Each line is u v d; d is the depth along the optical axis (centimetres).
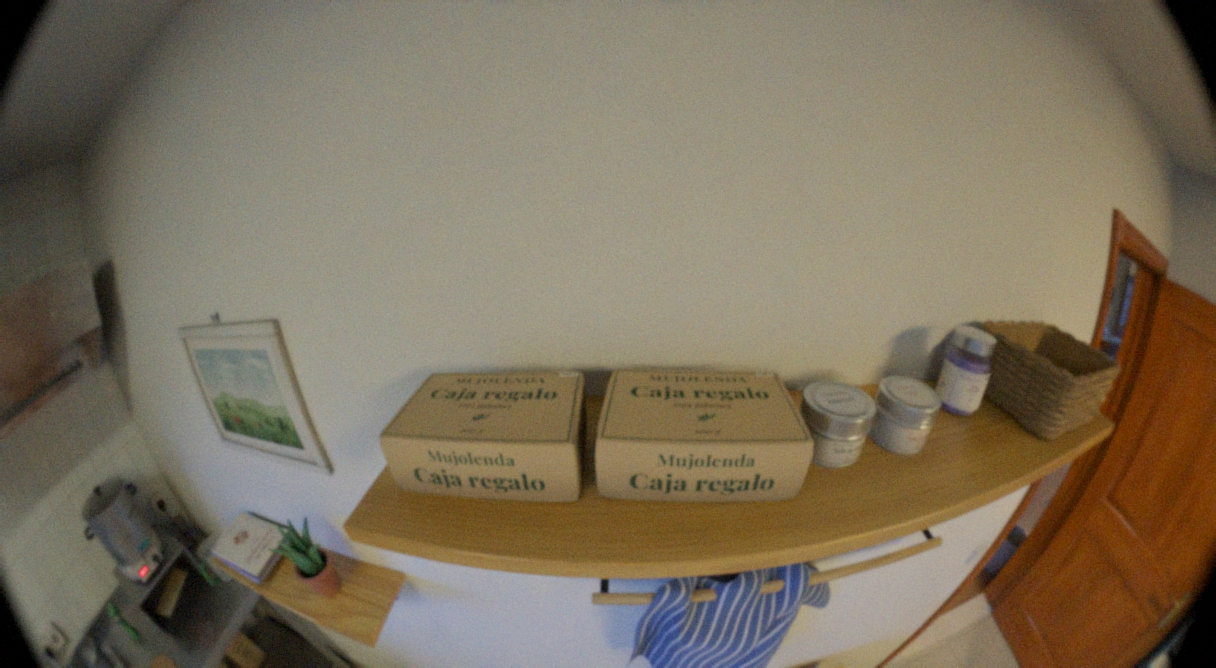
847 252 37.6
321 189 36.9
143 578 37.8
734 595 48.9
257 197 36.9
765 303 40.5
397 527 25.4
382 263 40.5
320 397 48.8
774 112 32.6
